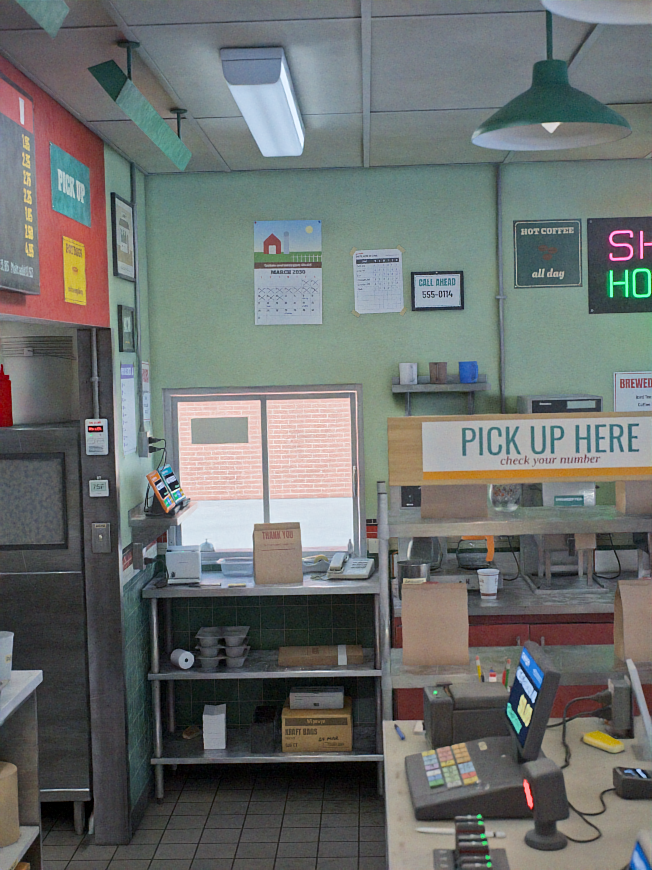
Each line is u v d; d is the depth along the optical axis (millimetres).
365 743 5515
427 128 4742
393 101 4237
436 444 3321
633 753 2972
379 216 5656
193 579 5422
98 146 4707
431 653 3460
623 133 2788
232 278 5693
